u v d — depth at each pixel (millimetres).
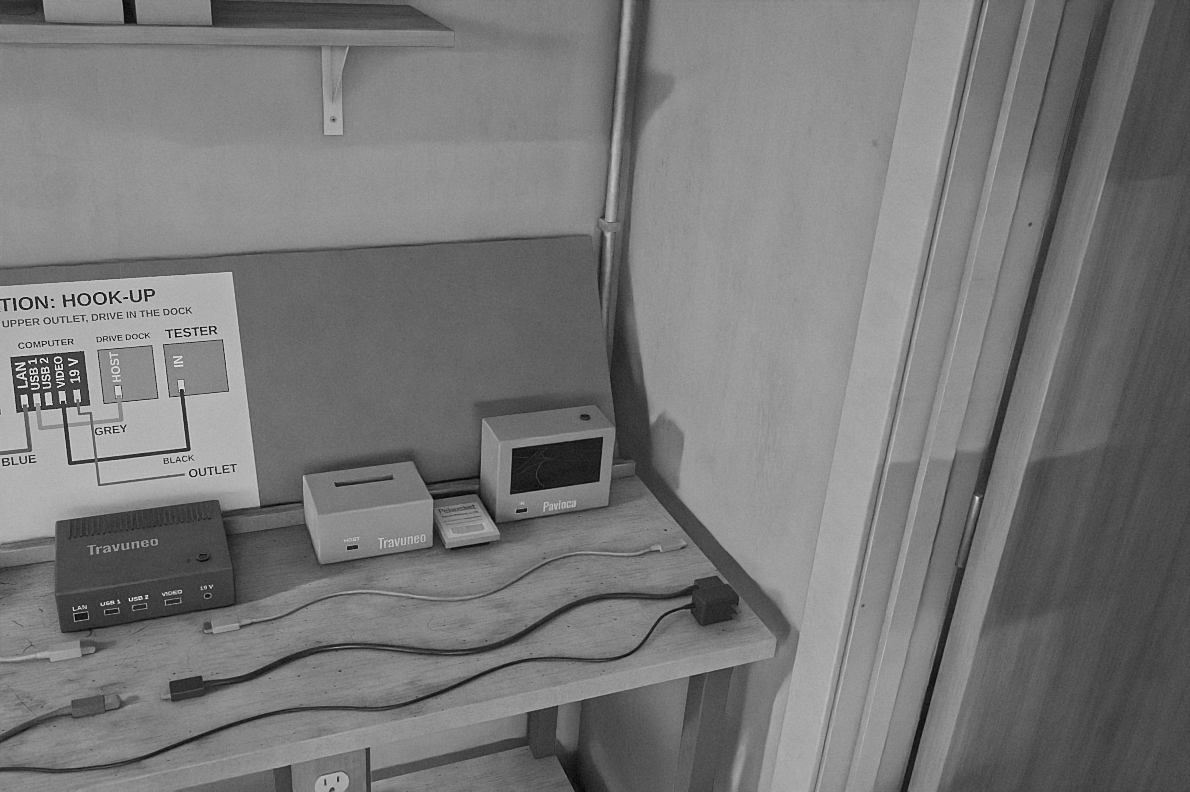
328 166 1466
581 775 2108
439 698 1163
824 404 1234
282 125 1421
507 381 1555
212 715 1117
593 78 1553
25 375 1336
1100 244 1051
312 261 1469
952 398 1117
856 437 1164
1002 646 1268
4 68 1278
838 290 1187
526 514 1473
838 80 1148
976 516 1215
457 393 1527
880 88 1088
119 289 1381
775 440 1337
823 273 1209
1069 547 1242
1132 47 973
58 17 1113
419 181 1521
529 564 1390
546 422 1466
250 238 1467
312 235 1497
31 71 1289
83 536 1279
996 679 1292
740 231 1360
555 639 1263
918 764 1362
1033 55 973
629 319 1685
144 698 1131
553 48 1513
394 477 1411
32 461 1332
